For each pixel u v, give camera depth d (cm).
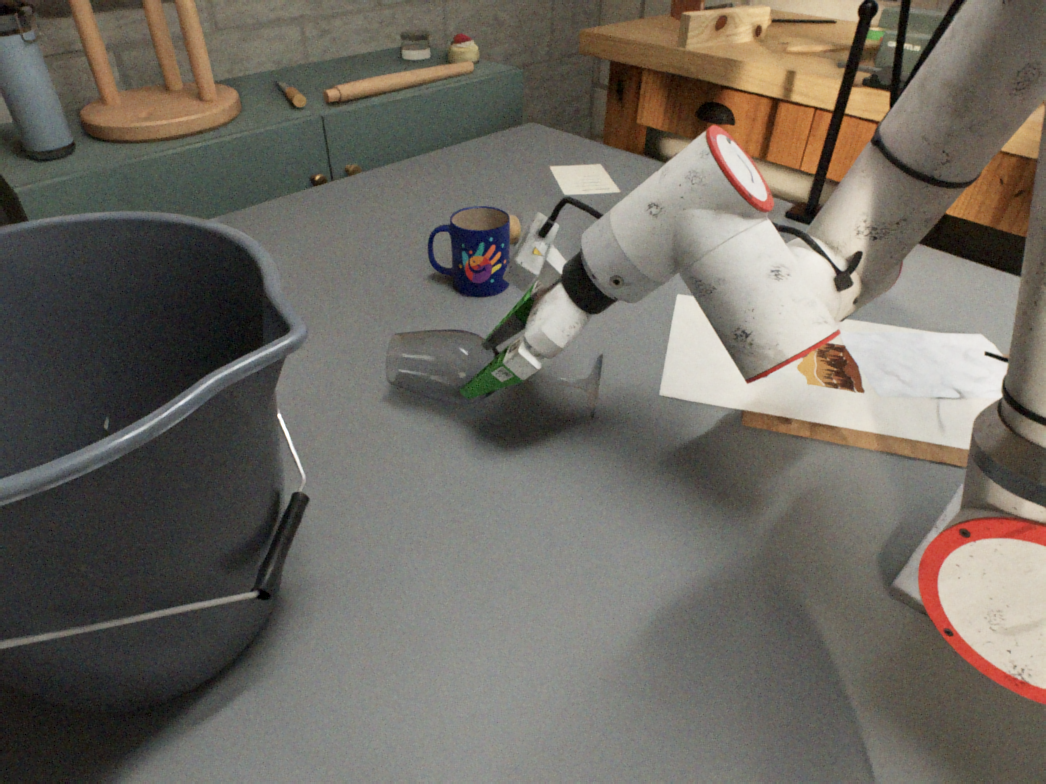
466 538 59.3
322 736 45.6
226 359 53.0
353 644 51.2
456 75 154.3
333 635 51.8
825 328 48.2
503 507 62.1
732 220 49.0
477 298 92.0
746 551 57.8
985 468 34.8
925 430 69.5
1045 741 44.5
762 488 63.6
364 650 50.8
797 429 69.9
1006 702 46.7
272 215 114.9
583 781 43.2
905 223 47.9
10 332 49.7
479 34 199.0
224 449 36.8
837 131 102.6
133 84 144.4
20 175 107.9
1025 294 31.6
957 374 77.0
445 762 44.3
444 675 49.1
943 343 82.0
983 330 85.0
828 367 78.5
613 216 54.7
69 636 36.0
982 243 169.4
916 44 103.0
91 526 31.7
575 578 55.8
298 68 163.8
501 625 52.4
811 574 55.8
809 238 51.5
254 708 47.2
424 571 56.5
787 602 53.7
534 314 60.5
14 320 49.6
